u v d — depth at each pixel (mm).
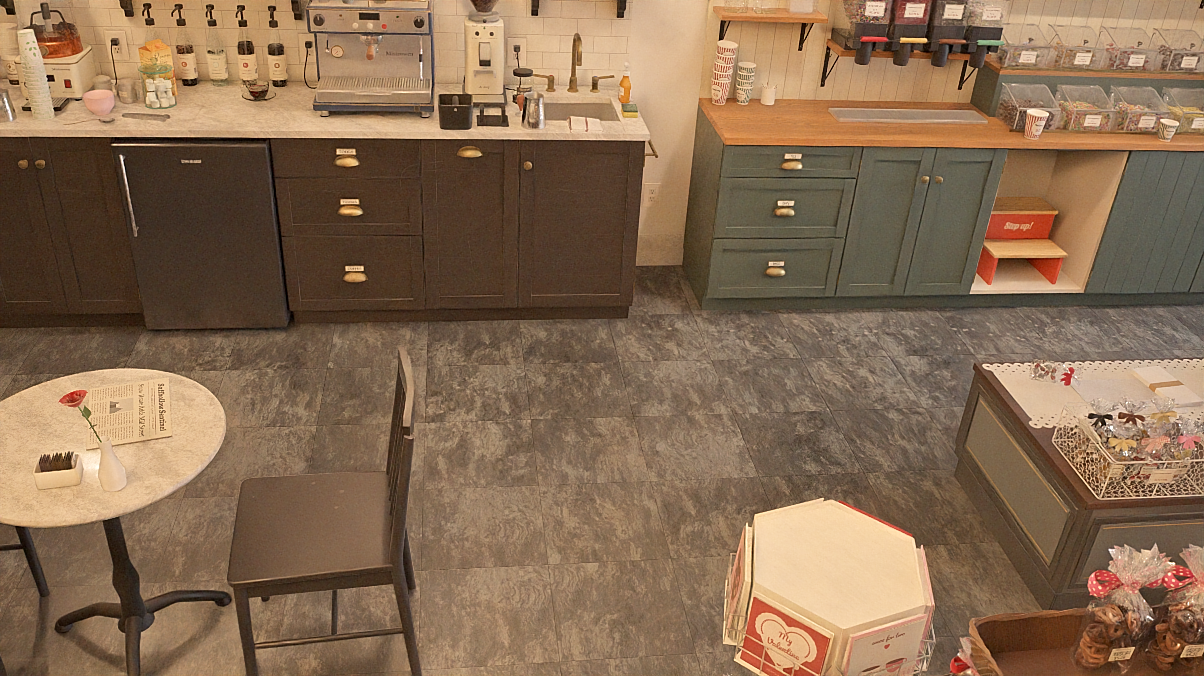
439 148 4154
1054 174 5242
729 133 4399
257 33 4416
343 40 4194
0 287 4209
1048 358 4673
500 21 4358
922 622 1686
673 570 3355
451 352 4422
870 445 4015
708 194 4667
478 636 3065
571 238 4447
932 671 3048
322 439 3845
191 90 4364
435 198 4262
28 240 4131
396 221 4300
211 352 4312
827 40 4730
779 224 4618
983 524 3642
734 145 4386
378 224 4288
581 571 3327
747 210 4561
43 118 3966
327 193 4197
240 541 2700
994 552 3518
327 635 2764
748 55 4731
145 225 4117
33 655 2900
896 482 3822
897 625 1669
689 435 4003
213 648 2965
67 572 3185
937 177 4564
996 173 4619
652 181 5025
